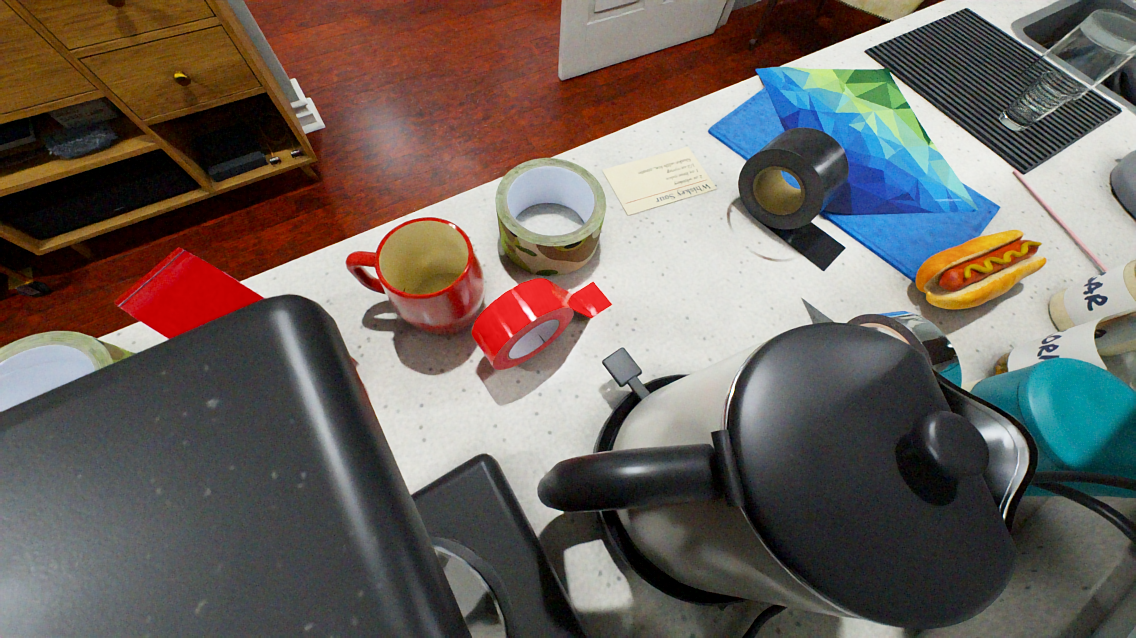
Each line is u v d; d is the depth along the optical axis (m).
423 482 0.347
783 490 0.153
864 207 0.503
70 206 1.212
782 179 0.485
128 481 0.051
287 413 0.056
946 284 0.415
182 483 0.051
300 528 0.050
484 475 0.314
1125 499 0.324
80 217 1.249
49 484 0.051
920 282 0.437
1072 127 0.592
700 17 2.002
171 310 0.244
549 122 1.797
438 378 0.385
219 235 1.455
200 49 1.060
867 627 0.325
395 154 1.664
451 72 1.890
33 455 0.052
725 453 0.160
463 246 0.376
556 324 0.374
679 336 0.420
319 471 0.053
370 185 1.591
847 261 0.473
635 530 0.287
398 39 1.963
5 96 0.947
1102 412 0.273
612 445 0.344
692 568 0.235
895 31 0.675
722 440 0.162
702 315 0.432
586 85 1.914
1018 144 0.566
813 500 0.152
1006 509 0.165
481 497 0.308
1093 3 0.788
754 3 2.290
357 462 0.055
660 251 0.462
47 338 0.320
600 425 0.377
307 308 0.065
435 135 1.721
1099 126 0.602
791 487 0.154
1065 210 0.530
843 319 0.441
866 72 0.623
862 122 0.568
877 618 0.141
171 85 1.088
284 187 1.560
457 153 1.688
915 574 0.144
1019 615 0.288
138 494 0.051
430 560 0.055
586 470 0.172
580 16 1.682
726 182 0.512
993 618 0.298
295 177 1.583
